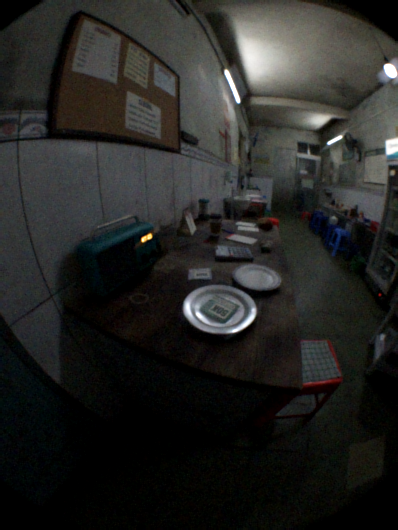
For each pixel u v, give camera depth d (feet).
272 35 2.560
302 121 11.856
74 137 1.094
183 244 2.587
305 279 5.963
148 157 2.160
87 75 0.849
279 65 4.681
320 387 1.340
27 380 0.829
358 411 1.394
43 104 0.684
